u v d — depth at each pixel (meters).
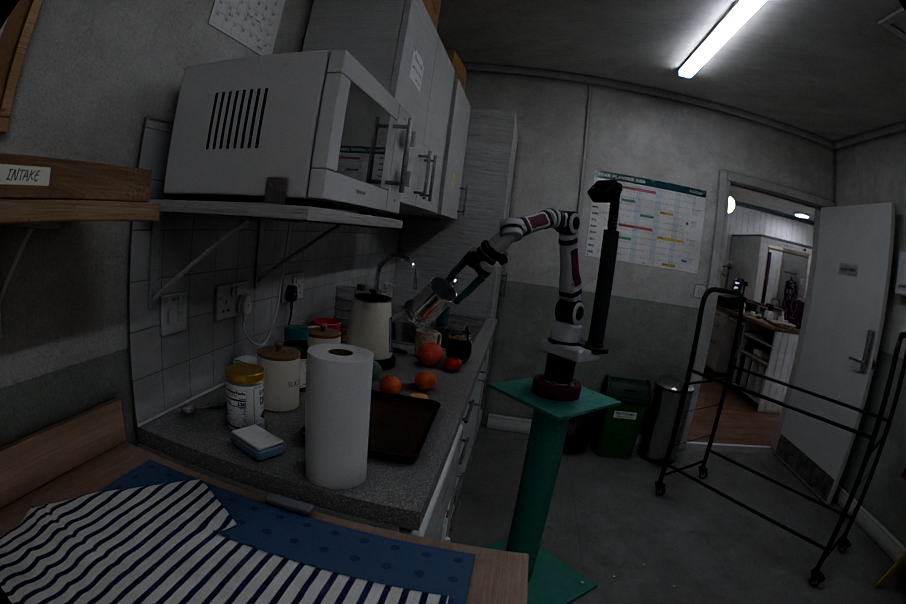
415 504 0.742
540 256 3.219
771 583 1.575
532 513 1.625
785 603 1.407
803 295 6.709
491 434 3.305
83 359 0.643
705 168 2.961
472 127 2.569
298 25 1.169
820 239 2.837
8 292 0.457
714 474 2.805
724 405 4.405
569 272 1.501
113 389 0.729
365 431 0.772
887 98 1.635
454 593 0.536
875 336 2.067
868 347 2.106
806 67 1.798
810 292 3.005
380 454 0.875
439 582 0.556
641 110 2.974
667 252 3.085
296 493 0.749
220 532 0.567
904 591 1.168
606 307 1.492
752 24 1.617
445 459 0.975
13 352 0.474
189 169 0.741
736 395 4.809
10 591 0.268
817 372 2.720
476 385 2.280
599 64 2.704
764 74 2.105
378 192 0.979
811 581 1.487
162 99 0.737
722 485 2.637
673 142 2.972
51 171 0.343
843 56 1.495
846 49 1.419
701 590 1.615
